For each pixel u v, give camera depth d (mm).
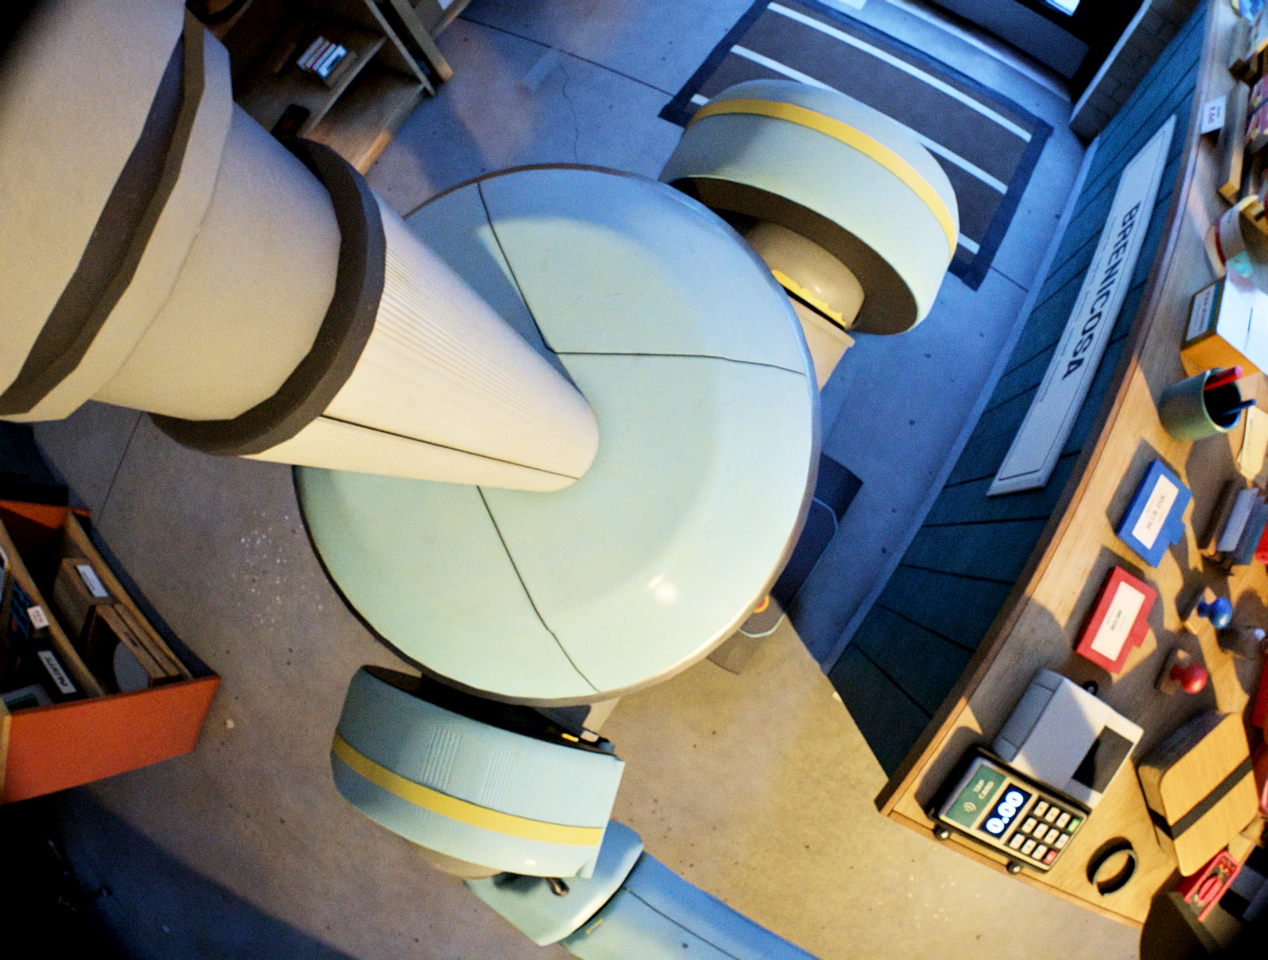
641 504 320
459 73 1869
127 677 1545
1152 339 672
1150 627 628
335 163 90
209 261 60
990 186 1626
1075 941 1294
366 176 1852
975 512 1089
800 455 350
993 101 1661
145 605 1757
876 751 847
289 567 1707
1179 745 563
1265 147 639
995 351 1573
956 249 1614
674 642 338
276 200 70
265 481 1751
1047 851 580
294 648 1673
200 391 73
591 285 331
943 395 1575
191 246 53
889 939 1383
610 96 1791
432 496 325
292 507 1729
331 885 1563
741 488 330
